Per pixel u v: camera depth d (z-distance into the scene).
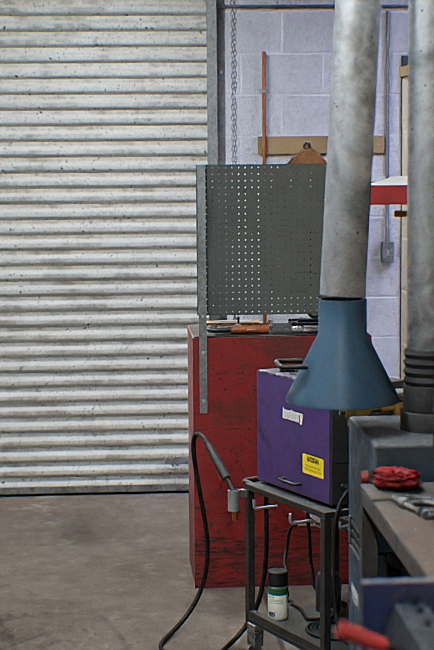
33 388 7.696
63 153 7.557
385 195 4.700
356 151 3.939
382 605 2.403
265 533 5.306
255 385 6.006
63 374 7.698
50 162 7.573
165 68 7.554
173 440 7.754
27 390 7.695
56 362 7.684
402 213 5.223
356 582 4.201
